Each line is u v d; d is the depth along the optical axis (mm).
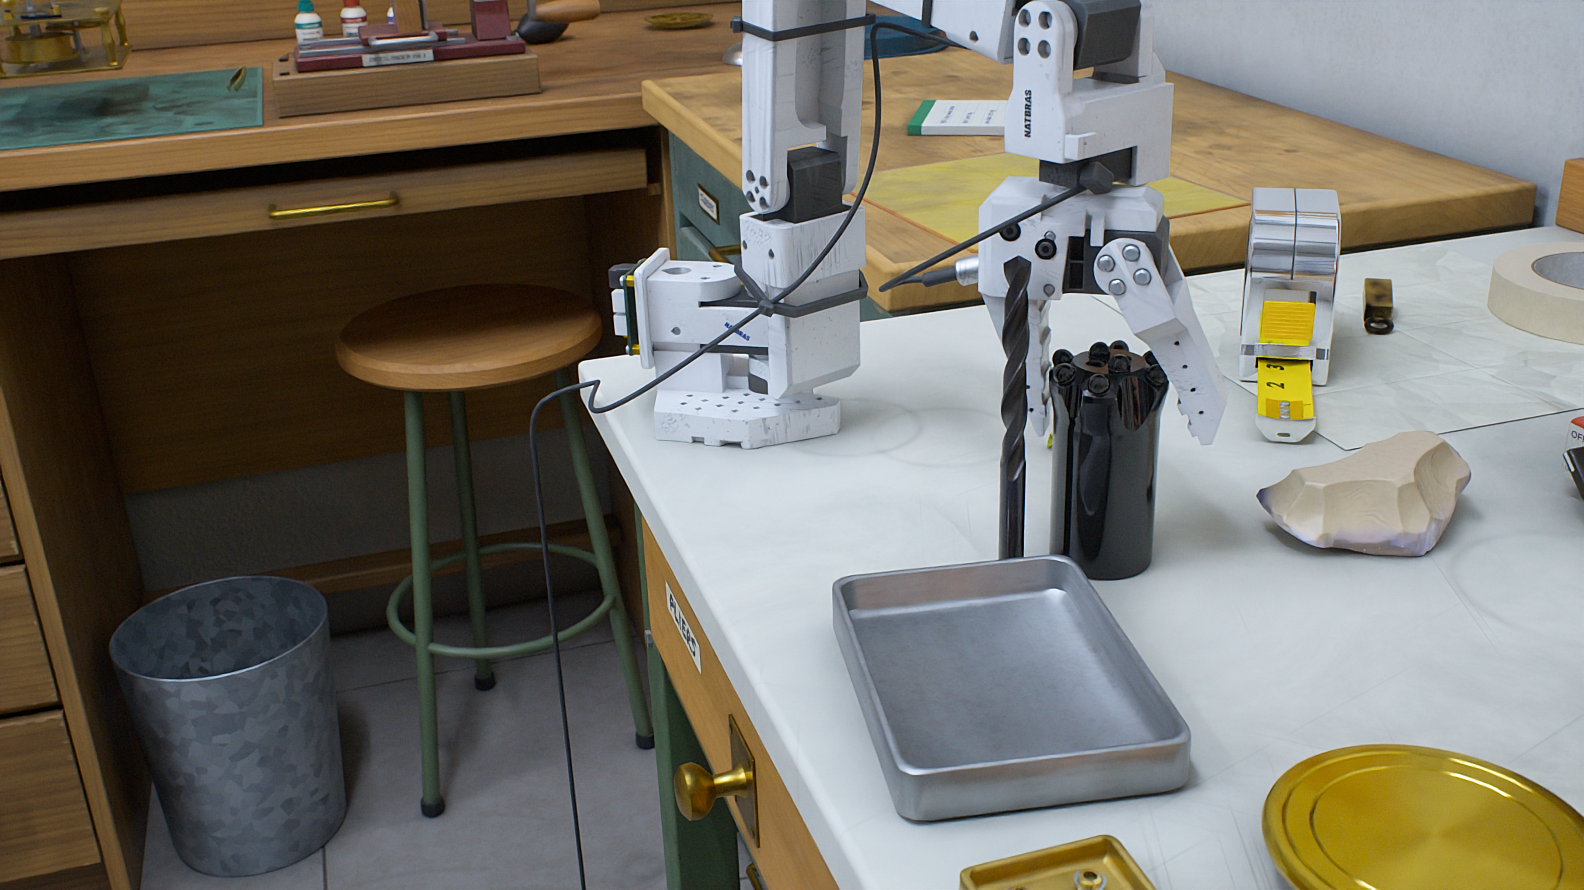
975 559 641
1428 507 628
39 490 1656
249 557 2328
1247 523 662
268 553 2335
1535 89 1079
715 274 767
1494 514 661
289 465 2248
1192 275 1021
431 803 1967
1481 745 509
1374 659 559
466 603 2455
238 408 2196
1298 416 733
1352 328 876
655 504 705
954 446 748
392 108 1583
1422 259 988
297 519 2328
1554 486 683
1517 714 524
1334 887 424
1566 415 754
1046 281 585
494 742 2122
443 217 2182
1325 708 532
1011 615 590
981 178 1140
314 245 2143
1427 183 1084
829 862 495
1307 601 599
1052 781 481
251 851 1863
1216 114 1316
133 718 1820
